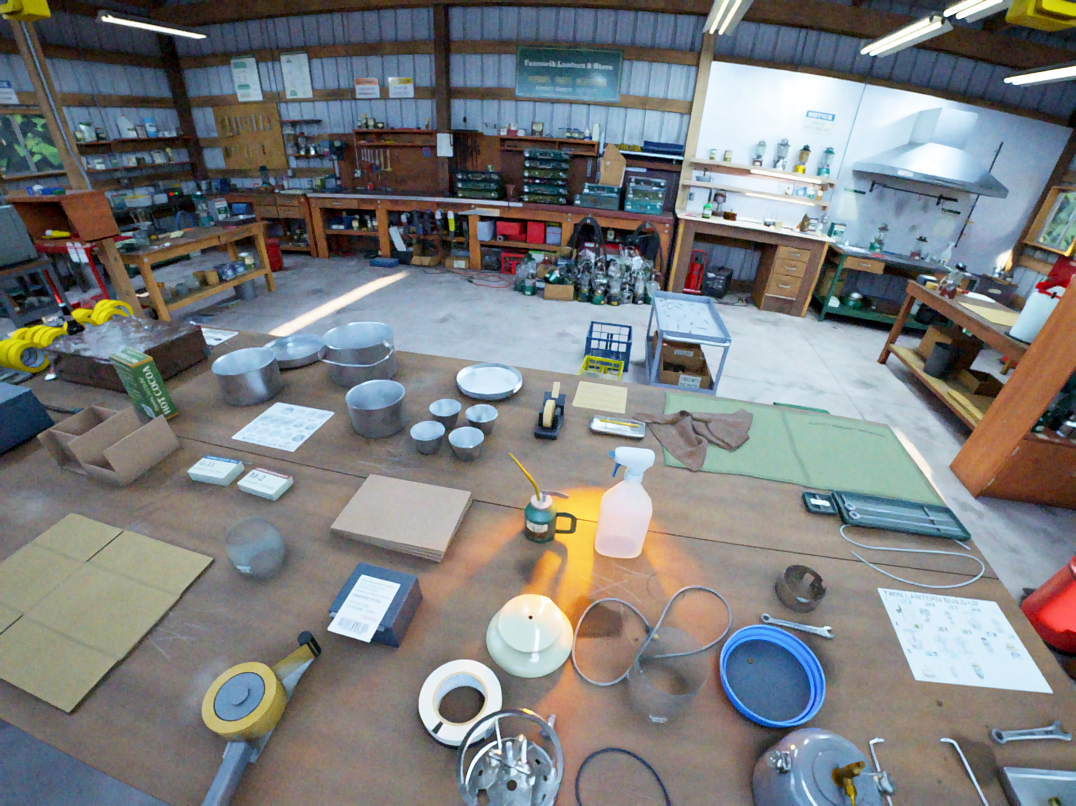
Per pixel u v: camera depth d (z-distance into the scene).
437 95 4.915
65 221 2.717
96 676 0.582
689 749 0.604
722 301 5.320
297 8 4.482
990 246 4.732
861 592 0.860
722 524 1.014
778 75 4.255
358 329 1.510
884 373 3.933
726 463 1.210
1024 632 0.776
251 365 1.379
